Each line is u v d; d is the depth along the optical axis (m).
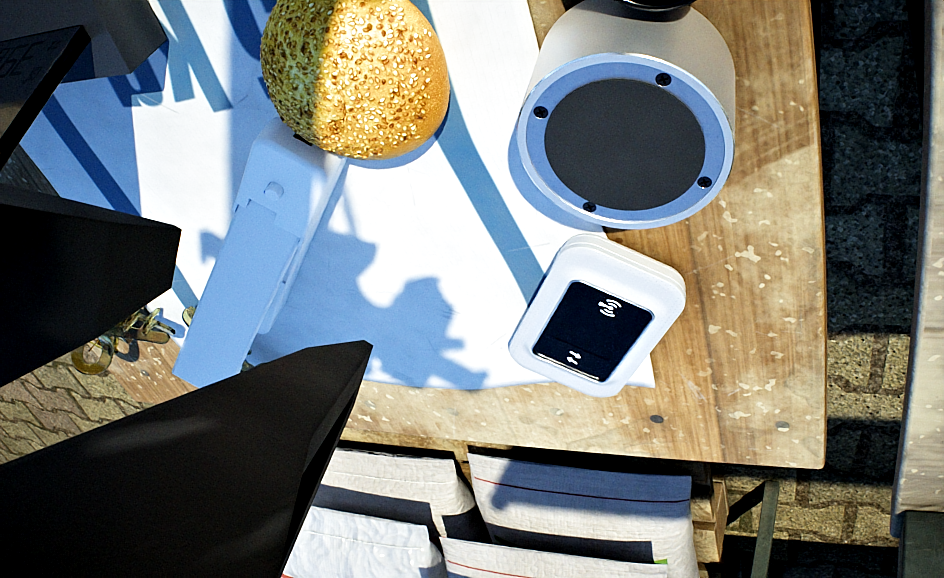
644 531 1.544
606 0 0.270
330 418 0.087
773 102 0.289
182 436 0.062
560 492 1.611
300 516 0.096
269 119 0.369
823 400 0.393
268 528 0.056
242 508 0.056
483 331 0.428
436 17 0.304
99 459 0.053
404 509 1.762
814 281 0.342
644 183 0.277
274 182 0.350
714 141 0.260
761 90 0.287
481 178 0.355
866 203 1.209
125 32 0.327
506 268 0.392
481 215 0.372
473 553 1.587
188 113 0.380
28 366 0.106
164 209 0.438
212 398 0.071
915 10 0.591
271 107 0.363
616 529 1.561
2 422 3.072
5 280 0.096
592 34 0.257
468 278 0.405
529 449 1.692
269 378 0.083
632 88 0.252
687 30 0.260
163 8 0.338
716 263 0.352
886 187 1.175
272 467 0.065
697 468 1.568
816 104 0.287
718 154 0.263
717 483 1.797
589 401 0.448
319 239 0.417
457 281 0.409
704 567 1.860
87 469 0.051
